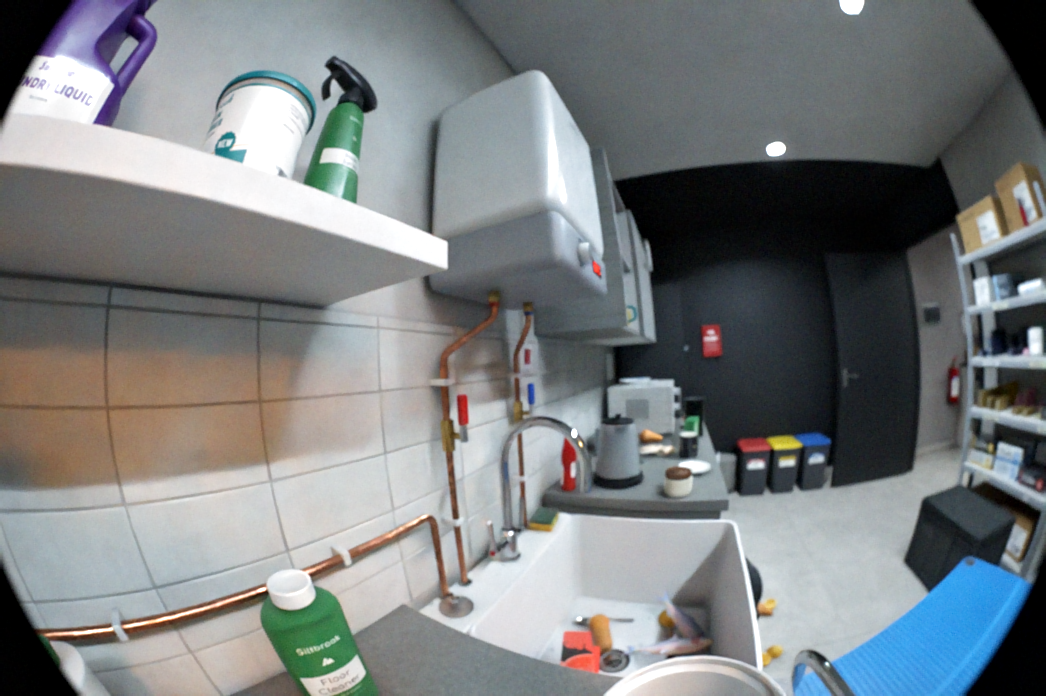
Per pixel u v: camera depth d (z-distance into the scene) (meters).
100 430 0.115
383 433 0.486
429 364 0.600
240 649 0.171
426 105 0.611
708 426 2.746
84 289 0.104
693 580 0.689
